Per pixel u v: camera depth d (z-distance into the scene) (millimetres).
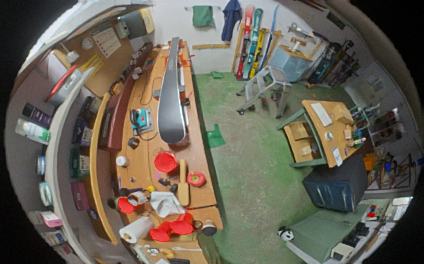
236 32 1095
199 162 573
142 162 557
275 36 1112
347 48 707
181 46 987
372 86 1106
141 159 562
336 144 744
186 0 429
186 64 843
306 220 990
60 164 187
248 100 1383
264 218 1133
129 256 212
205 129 1563
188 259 306
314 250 370
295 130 1297
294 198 1228
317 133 882
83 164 272
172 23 795
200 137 621
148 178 527
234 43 1329
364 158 1316
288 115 1714
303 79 2151
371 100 1393
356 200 459
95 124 361
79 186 236
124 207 364
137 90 746
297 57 1233
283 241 931
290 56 1246
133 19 386
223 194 1266
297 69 1561
